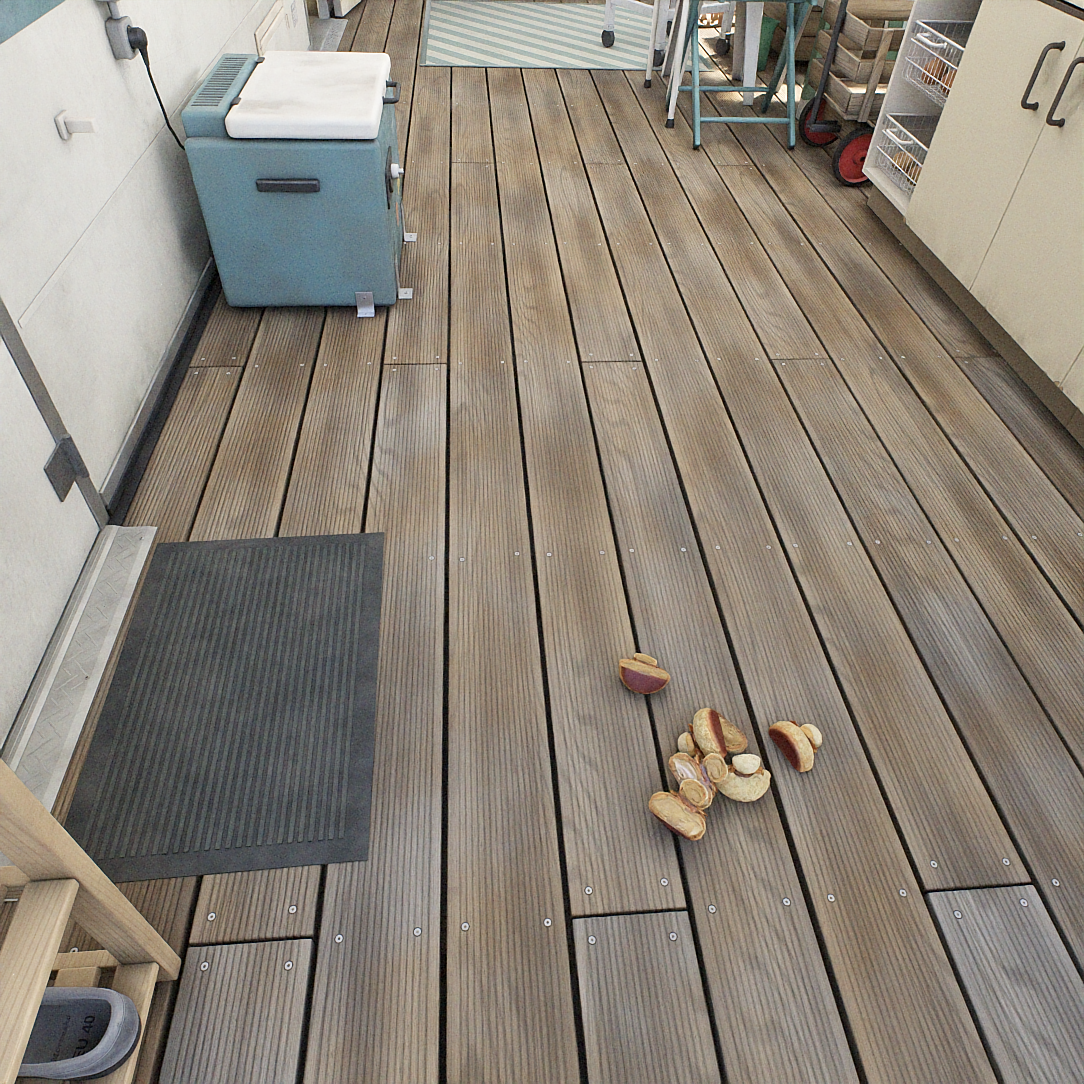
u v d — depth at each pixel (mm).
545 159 2653
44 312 1201
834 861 1002
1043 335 1642
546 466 1527
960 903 971
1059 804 1069
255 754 1068
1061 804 1069
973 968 919
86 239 1336
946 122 1950
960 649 1250
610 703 1154
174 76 1771
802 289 2077
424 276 2046
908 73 2217
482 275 2063
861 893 975
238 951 902
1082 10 1519
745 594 1314
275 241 1765
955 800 1068
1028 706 1179
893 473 1553
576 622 1258
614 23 3983
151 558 1320
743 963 913
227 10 2186
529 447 1566
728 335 1898
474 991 882
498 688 1166
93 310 1357
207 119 1608
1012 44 1706
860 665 1221
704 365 1800
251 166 1649
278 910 934
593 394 1703
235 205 1702
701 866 991
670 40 3248
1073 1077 846
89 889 693
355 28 3737
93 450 1341
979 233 1838
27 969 620
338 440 1558
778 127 2975
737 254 2206
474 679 1175
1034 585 1355
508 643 1225
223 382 1682
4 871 686
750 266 2157
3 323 1085
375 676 1169
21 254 1145
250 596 1263
